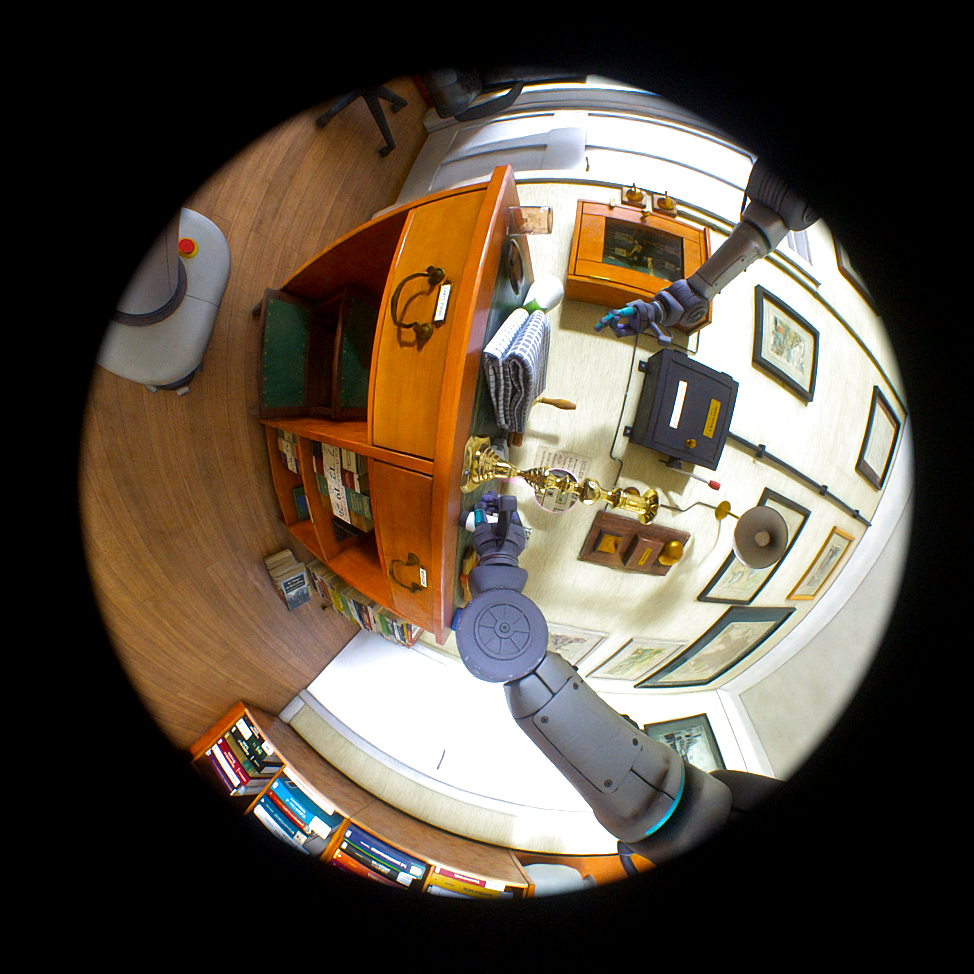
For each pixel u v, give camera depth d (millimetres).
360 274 284
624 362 425
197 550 228
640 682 779
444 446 216
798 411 233
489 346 206
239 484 385
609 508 555
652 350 390
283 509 521
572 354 459
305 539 530
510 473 281
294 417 479
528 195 287
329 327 528
